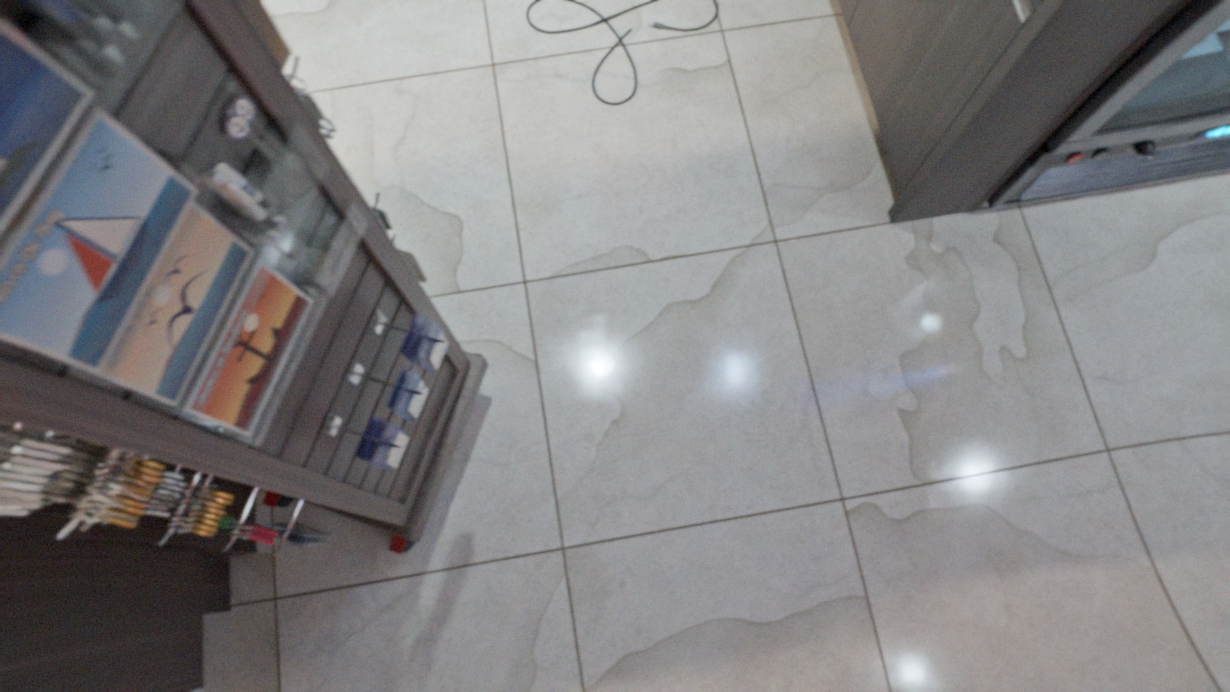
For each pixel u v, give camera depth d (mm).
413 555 1631
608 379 1745
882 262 1827
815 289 1808
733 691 1545
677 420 1714
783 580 1609
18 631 970
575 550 1631
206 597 1508
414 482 1426
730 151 1922
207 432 720
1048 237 1844
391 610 1597
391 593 1607
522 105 1968
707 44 2021
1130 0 1167
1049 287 1805
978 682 1545
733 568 1617
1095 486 1662
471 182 1902
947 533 1635
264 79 641
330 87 1990
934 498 1658
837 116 1951
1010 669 1552
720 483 1671
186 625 1314
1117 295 1797
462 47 2024
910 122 1674
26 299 474
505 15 2054
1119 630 1574
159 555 1268
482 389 1740
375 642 1578
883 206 1872
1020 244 1839
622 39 2023
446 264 1835
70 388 535
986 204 1872
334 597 1606
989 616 1583
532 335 1779
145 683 1182
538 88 1983
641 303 1800
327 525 1651
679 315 1791
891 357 1755
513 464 1687
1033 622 1579
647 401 1728
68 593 1050
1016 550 1623
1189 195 1875
